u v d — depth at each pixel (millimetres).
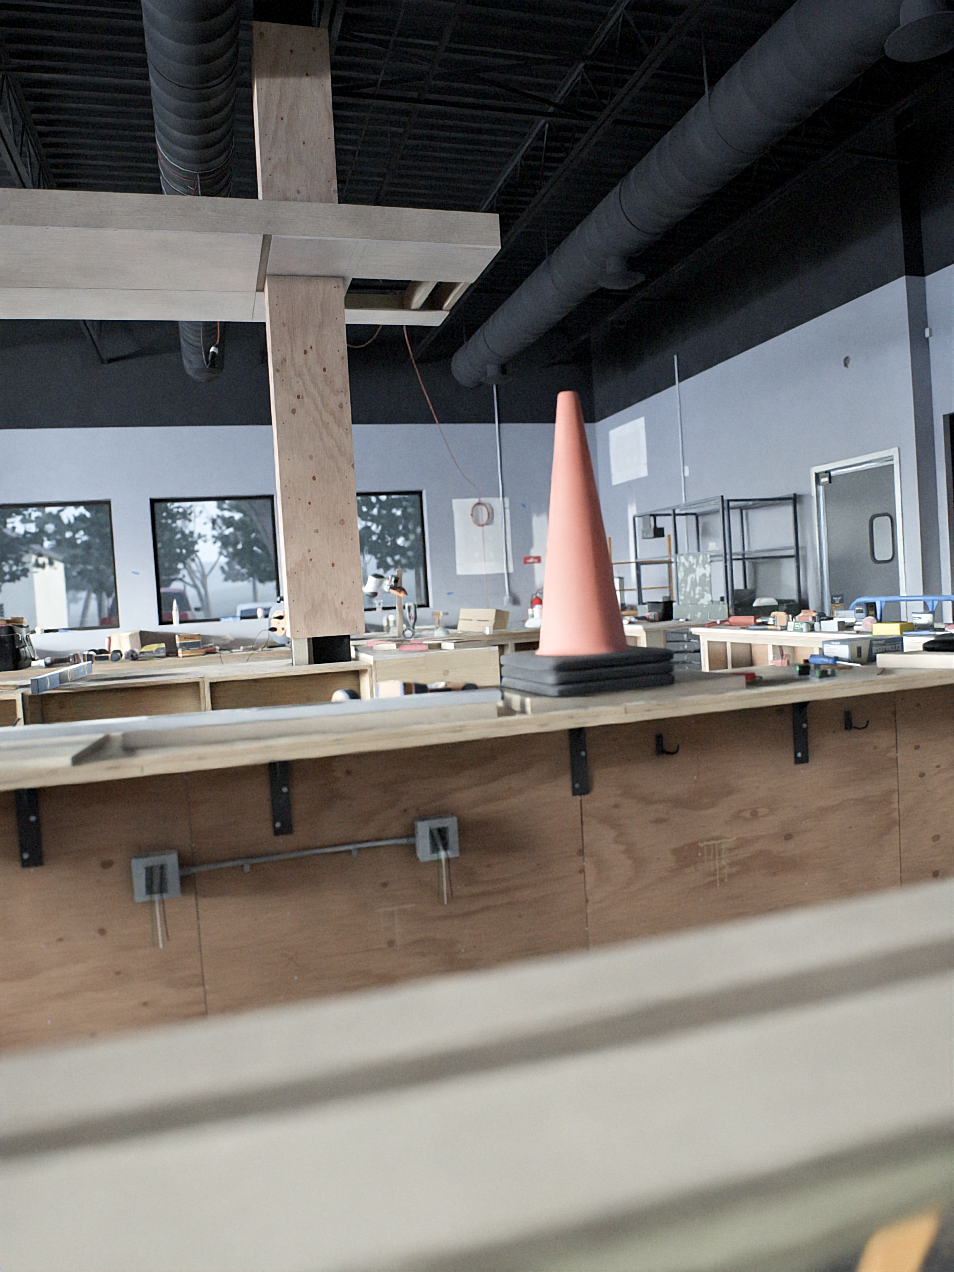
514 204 6724
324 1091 509
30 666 5636
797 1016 535
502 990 599
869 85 5804
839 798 2781
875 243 6411
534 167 6839
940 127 5947
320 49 3972
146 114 5717
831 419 7041
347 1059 518
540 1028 547
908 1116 425
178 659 5594
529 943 2483
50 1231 379
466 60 5379
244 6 4721
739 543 8425
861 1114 431
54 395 9460
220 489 9991
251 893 2257
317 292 3993
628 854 2568
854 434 6801
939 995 546
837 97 5831
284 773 2270
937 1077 457
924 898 709
